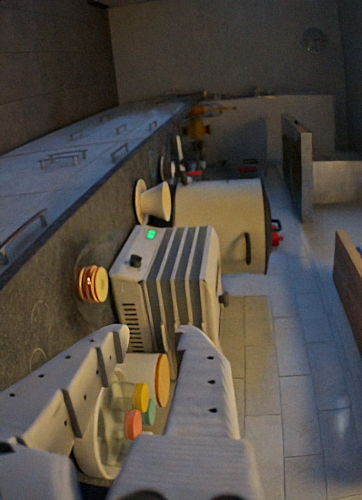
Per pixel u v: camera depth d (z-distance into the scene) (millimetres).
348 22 2920
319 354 1152
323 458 795
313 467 775
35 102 2259
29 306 548
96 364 101
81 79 2995
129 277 875
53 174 1183
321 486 714
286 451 841
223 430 68
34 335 555
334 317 1324
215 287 932
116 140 1610
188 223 1296
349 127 3584
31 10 2075
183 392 81
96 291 713
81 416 88
